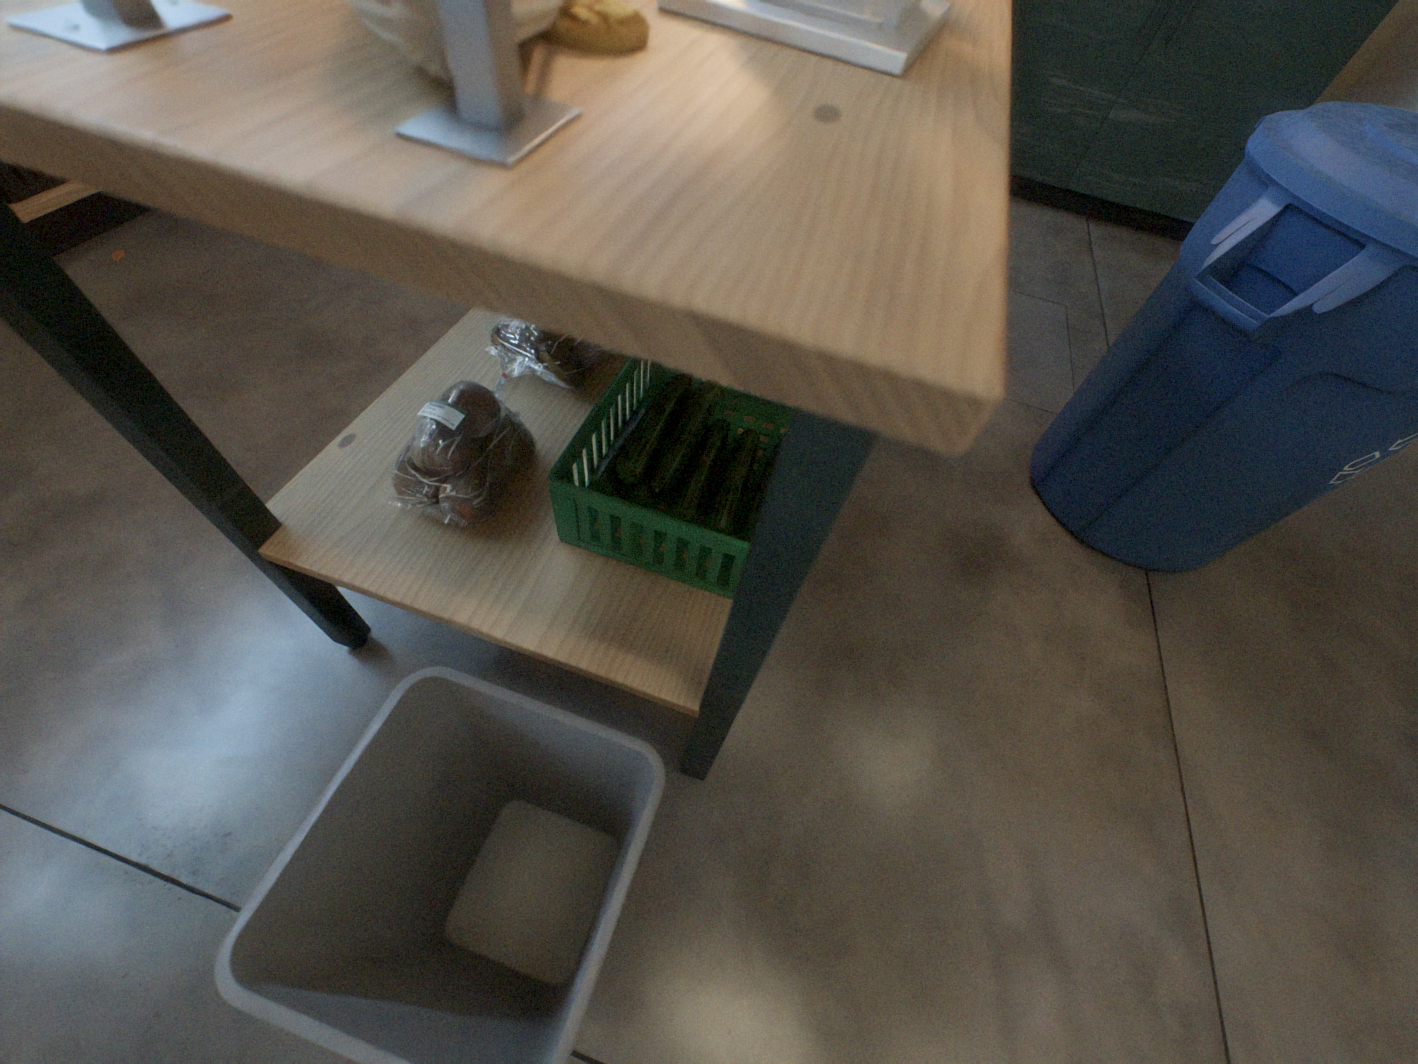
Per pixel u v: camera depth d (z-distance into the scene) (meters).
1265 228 0.846
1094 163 2.193
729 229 0.249
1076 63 1.999
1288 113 0.950
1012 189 2.393
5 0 0.297
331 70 0.295
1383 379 0.826
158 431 0.551
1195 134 2.043
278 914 0.455
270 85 0.277
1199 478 1.069
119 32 0.284
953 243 0.266
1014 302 1.909
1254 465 1.006
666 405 0.799
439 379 0.914
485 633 0.679
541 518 0.782
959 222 0.279
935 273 0.248
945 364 0.210
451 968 0.651
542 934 0.781
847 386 0.220
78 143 0.247
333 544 0.722
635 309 0.223
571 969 0.763
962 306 0.235
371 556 0.719
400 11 0.264
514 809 0.865
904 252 0.255
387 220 0.227
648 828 0.493
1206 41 1.866
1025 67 2.047
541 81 0.319
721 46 0.393
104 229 1.549
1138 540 1.224
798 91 0.359
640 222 0.243
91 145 0.246
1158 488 1.114
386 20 0.272
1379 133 0.811
